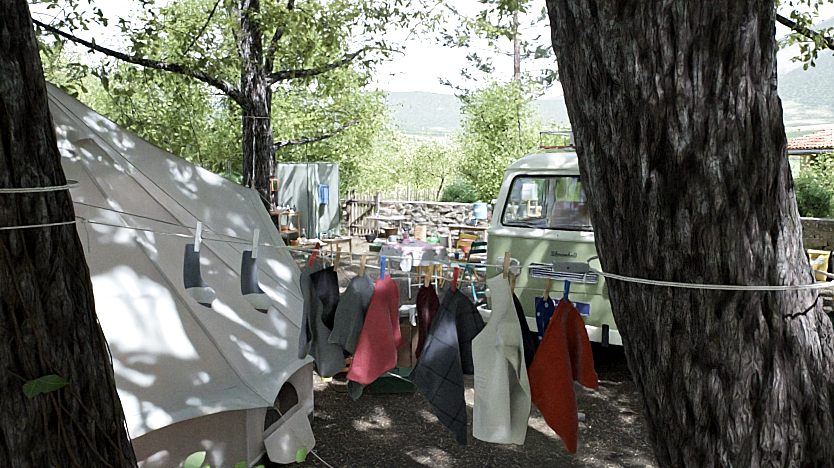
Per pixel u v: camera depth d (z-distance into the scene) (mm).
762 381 1460
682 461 1595
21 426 1440
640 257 1568
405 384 5427
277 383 4003
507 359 1697
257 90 10094
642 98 1481
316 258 12441
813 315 1567
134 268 3986
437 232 15339
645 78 1470
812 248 10912
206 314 4101
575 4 1546
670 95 1457
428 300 1965
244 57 10160
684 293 1493
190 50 8579
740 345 1458
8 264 1443
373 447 4396
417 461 4188
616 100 1529
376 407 5116
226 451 3779
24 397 1445
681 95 1447
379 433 4623
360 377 1929
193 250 1607
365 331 1917
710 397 1500
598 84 1566
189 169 5658
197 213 5380
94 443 1544
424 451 4331
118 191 4431
